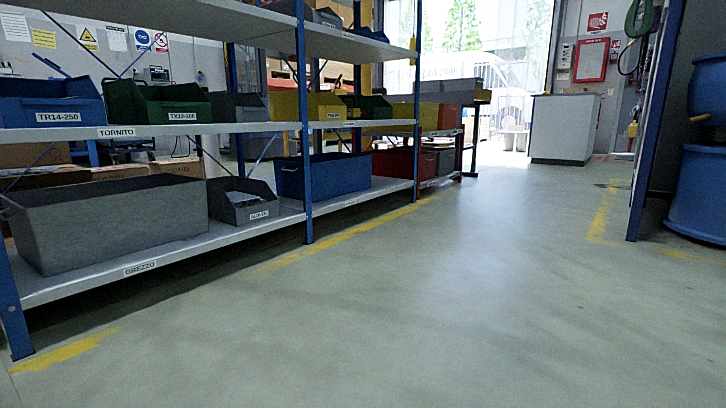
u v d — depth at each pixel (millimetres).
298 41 1397
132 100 1116
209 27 1389
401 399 729
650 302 1095
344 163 1885
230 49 1697
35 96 1121
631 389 751
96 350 889
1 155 1465
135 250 1128
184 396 741
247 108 1394
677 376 787
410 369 814
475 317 1021
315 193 1752
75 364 839
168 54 5160
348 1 7287
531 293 1156
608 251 1503
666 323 985
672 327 967
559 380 777
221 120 1435
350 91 6984
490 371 806
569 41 5121
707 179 1525
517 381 775
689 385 760
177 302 1116
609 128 5034
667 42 1409
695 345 891
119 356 866
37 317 1038
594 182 3017
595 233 1731
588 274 1289
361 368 819
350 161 1921
